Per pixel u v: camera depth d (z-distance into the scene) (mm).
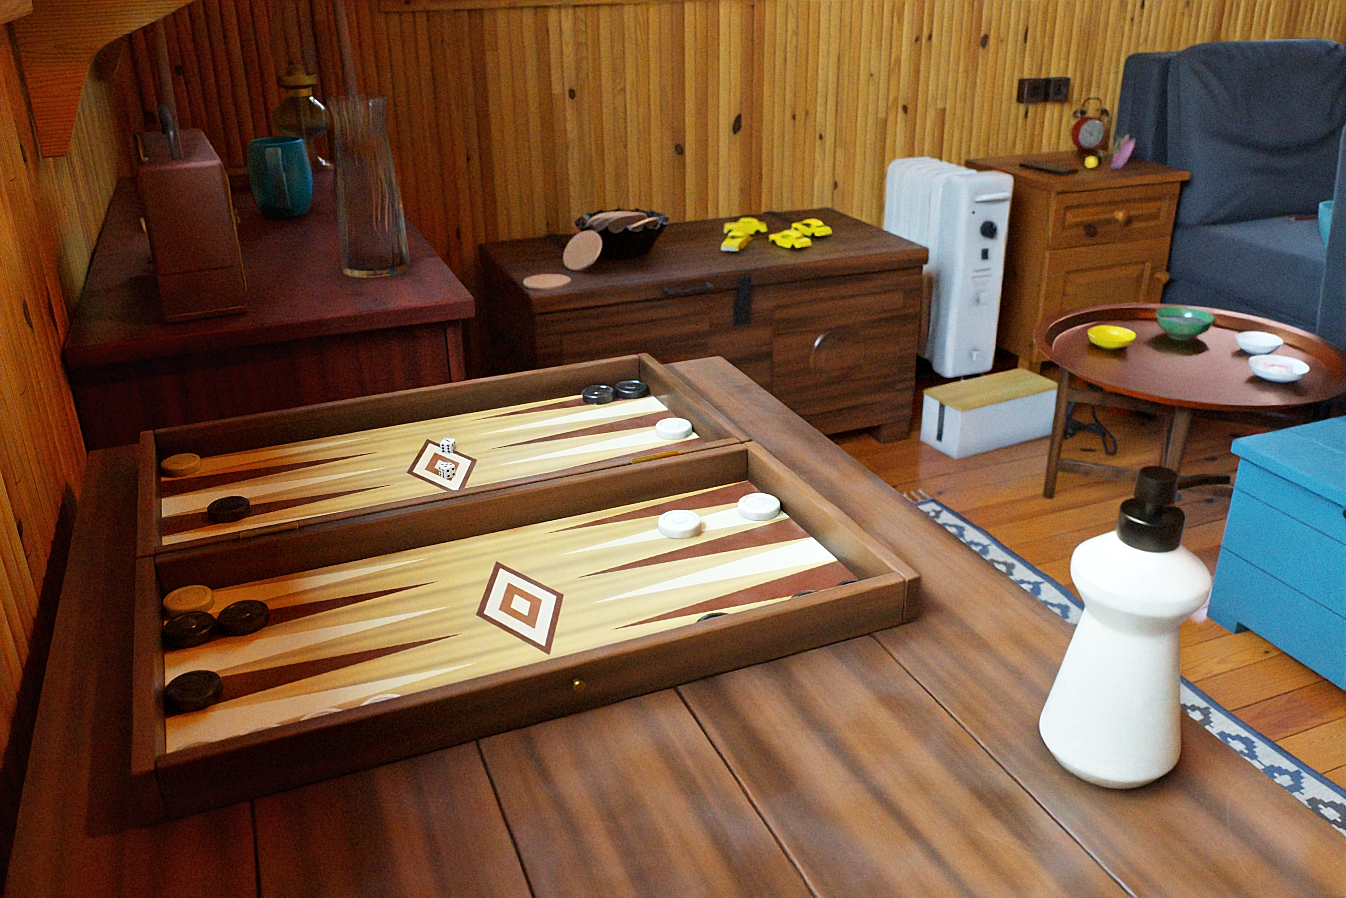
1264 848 551
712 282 2418
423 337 1247
